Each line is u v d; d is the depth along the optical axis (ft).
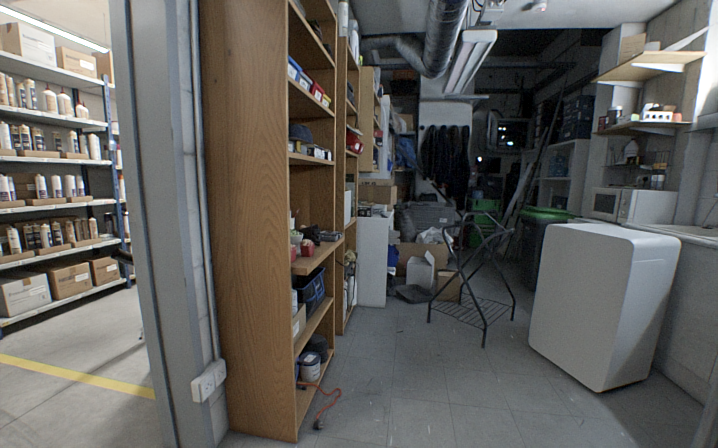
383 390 4.959
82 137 7.706
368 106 7.335
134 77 2.770
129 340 6.145
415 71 16.366
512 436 4.002
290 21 3.341
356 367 5.579
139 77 2.761
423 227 11.961
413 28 8.580
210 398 3.620
